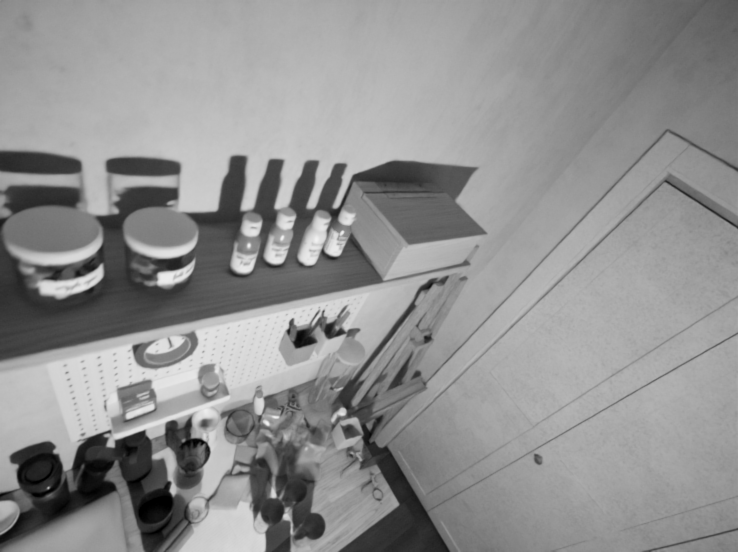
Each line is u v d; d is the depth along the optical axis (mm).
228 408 1248
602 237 1239
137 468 949
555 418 1484
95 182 484
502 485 1733
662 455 1226
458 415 1890
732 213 1009
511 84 788
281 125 569
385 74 601
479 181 1021
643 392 1233
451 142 826
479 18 617
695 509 1173
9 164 420
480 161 948
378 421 2354
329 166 686
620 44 895
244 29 445
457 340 1767
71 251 384
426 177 875
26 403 717
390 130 700
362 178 758
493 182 1069
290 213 560
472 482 1873
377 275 708
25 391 692
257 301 549
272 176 632
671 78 1035
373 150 715
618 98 1097
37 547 827
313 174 679
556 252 1333
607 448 1355
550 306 1433
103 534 883
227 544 1003
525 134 968
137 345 632
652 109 1076
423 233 688
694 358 1118
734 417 1074
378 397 1728
